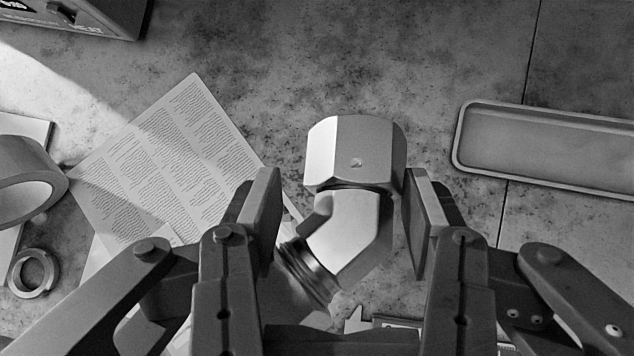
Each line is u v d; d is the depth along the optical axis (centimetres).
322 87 40.0
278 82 40.8
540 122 36.4
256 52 41.6
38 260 42.6
